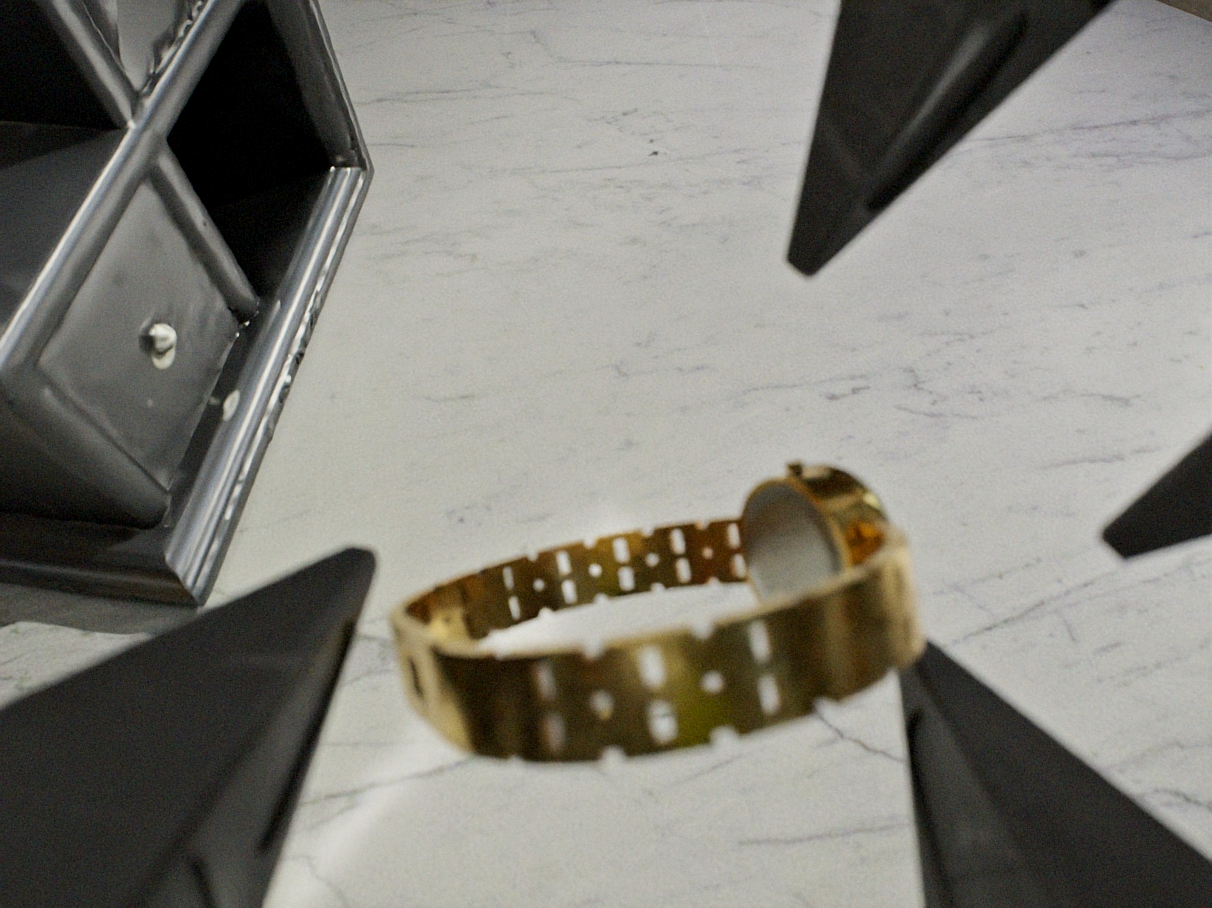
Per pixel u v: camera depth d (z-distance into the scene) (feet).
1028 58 0.324
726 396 1.163
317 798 0.914
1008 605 1.016
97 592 1.008
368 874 0.878
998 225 1.315
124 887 0.171
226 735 0.217
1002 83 0.326
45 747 0.203
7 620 1.012
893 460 1.113
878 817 0.902
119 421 0.916
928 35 0.296
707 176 1.370
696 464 1.112
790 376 1.179
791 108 1.448
